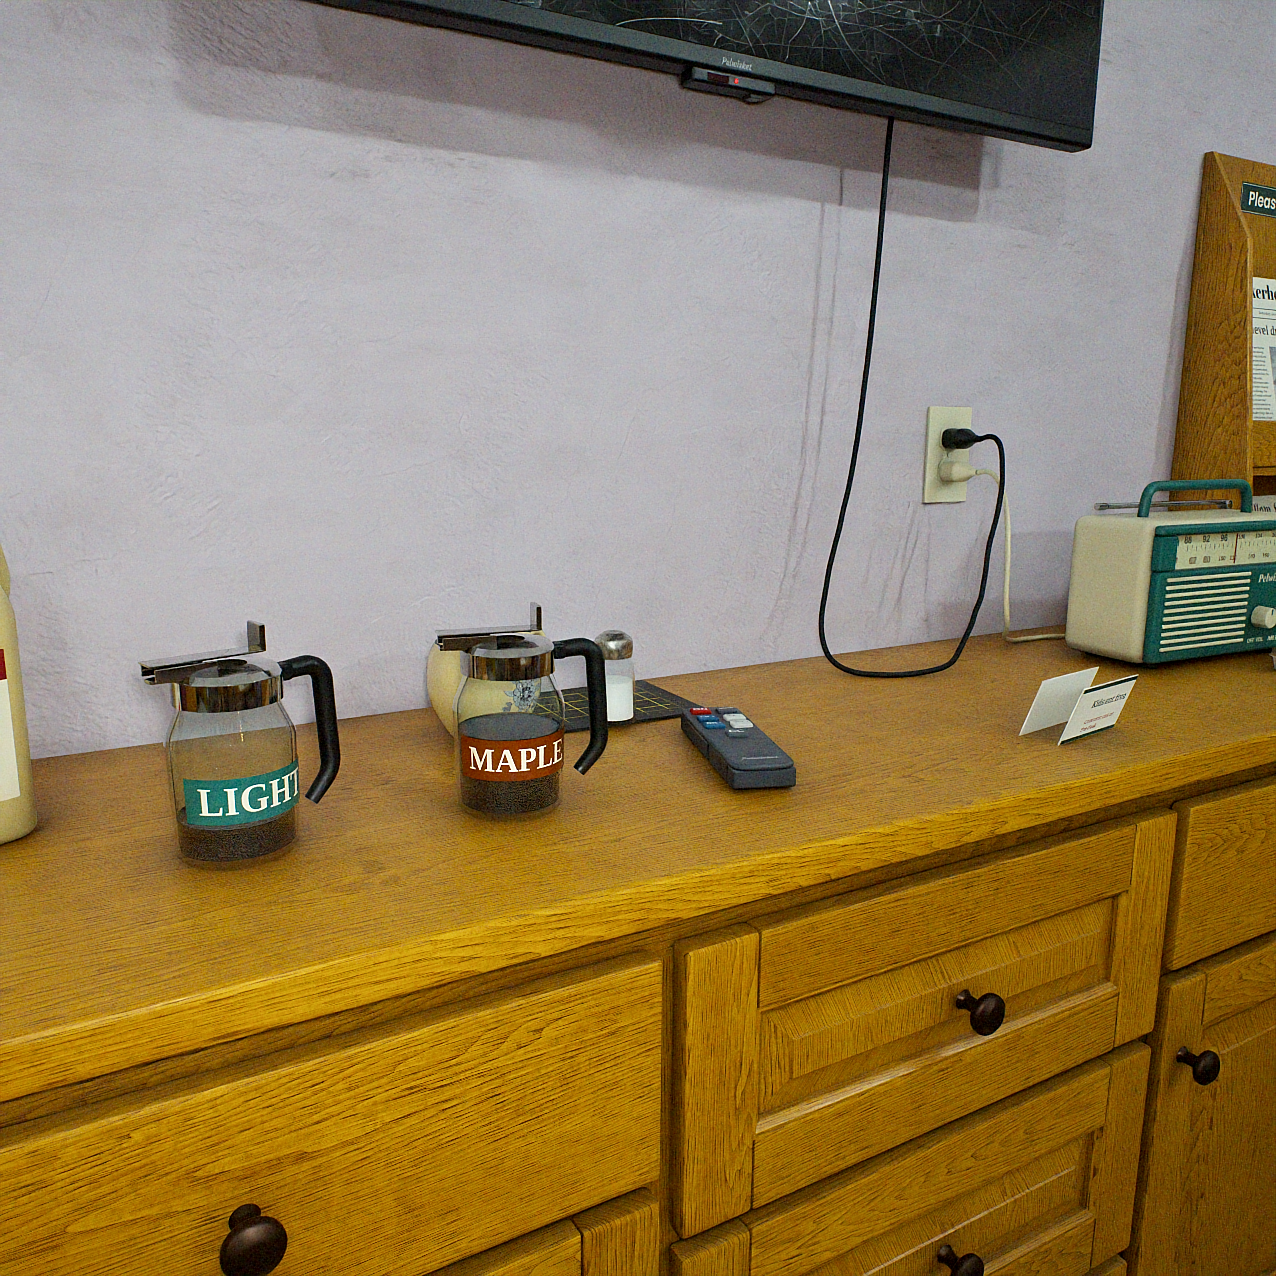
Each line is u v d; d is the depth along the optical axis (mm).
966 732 918
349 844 664
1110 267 1365
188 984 497
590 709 742
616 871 626
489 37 917
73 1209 487
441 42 897
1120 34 1301
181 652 877
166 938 541
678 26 885
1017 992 822
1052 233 1301
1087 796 805
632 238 1018
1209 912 939
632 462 1060
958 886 761
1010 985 816
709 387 1091
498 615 1015
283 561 905
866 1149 760
